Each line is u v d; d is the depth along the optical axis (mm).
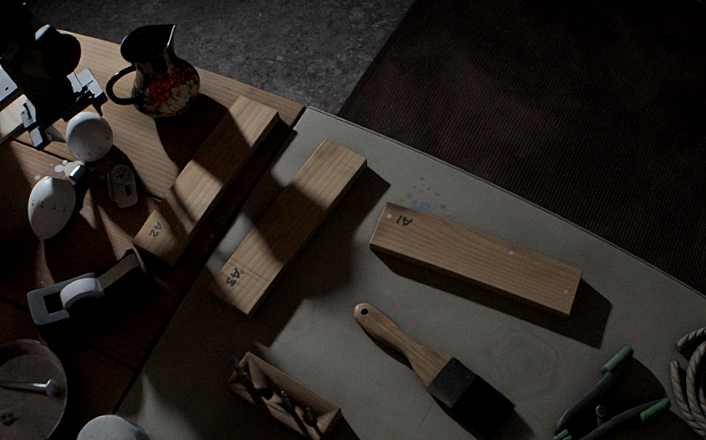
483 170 1983
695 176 1945
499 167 1982
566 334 932
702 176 1944
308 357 949
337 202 982
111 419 821
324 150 983
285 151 1007
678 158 1959
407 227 953
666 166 1955
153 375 959
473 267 937
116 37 2177
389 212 959
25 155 1042
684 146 1965
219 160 991
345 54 2094
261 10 2153
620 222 1930
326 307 960
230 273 957
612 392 915
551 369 925
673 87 2008
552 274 929
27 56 761
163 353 963
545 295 924
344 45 2102
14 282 1000
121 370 963
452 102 2032
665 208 1931
